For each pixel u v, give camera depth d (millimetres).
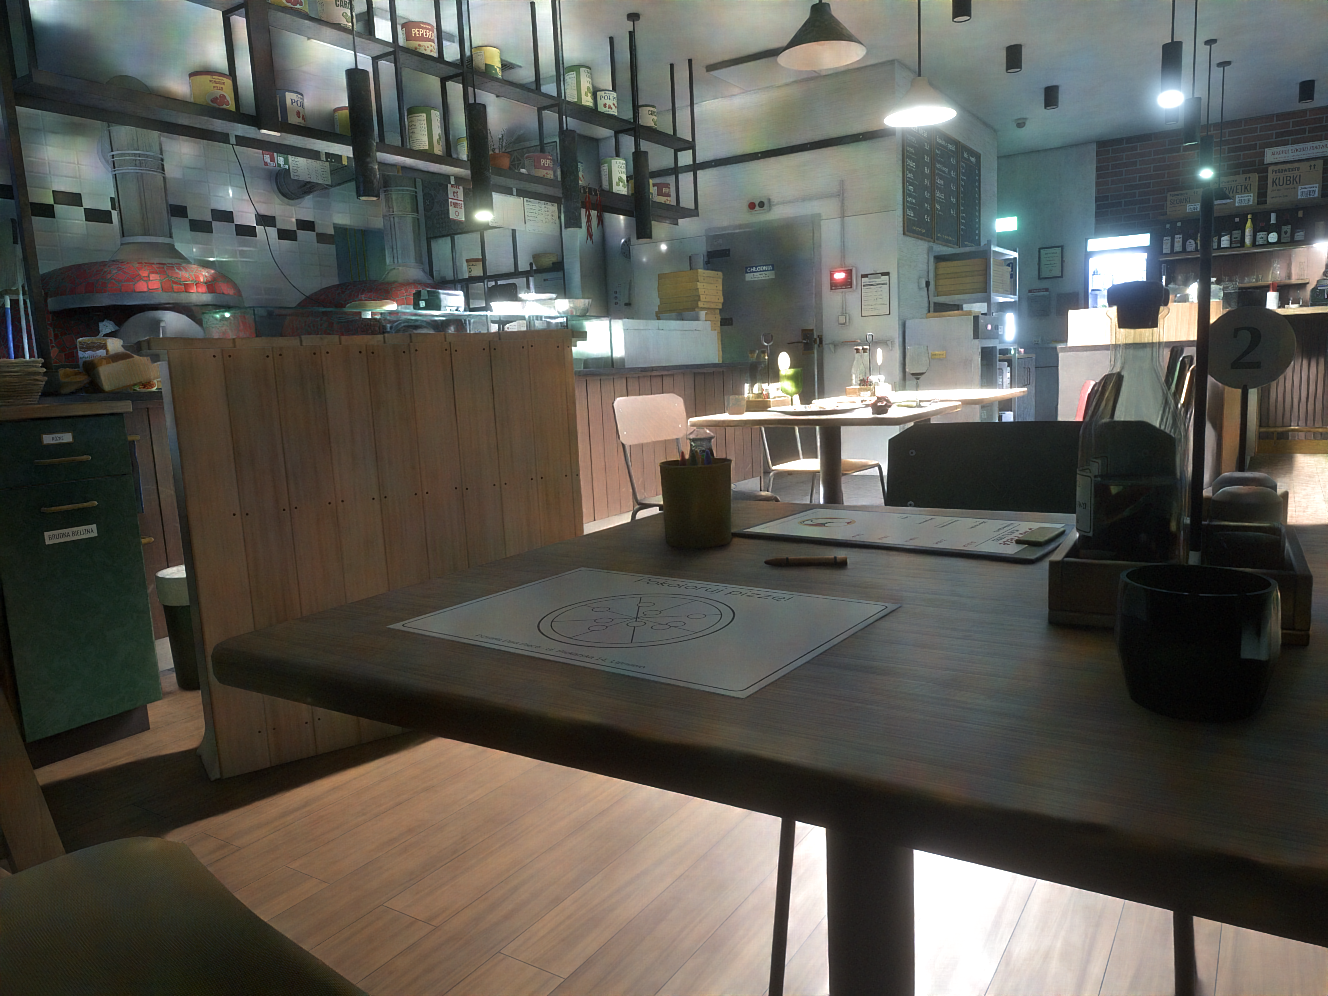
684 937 1530
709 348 6255
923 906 1583
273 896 1712
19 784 894
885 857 746
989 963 1428
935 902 1593
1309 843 324
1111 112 8582
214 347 2133
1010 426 1415
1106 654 532
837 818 396
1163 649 467
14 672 2237
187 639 2866
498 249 11505
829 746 424
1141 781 376
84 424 2343
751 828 1875
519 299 11859
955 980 1393
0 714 884
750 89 7139
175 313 5626
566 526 2674
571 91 5566
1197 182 9356
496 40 5952
